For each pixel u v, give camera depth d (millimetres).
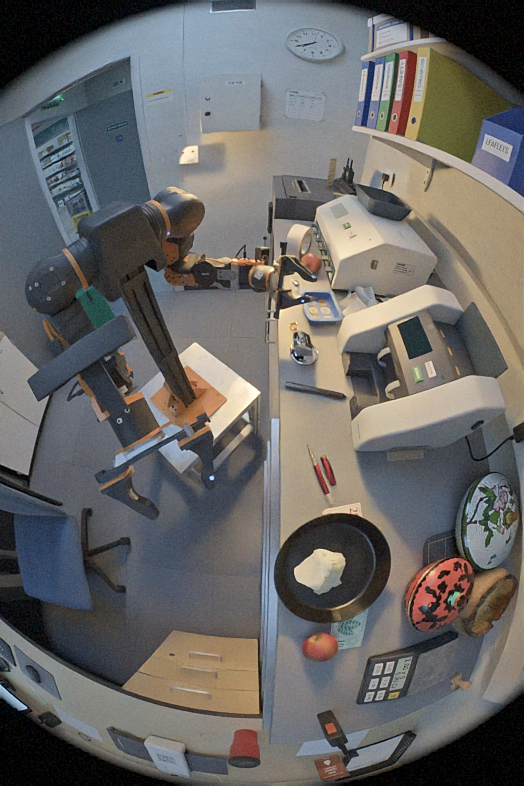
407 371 404
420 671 187
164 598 966
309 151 978
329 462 455
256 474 1320
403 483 441
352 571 355
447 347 399
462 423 340
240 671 532
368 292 649
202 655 631
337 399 530
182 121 772
